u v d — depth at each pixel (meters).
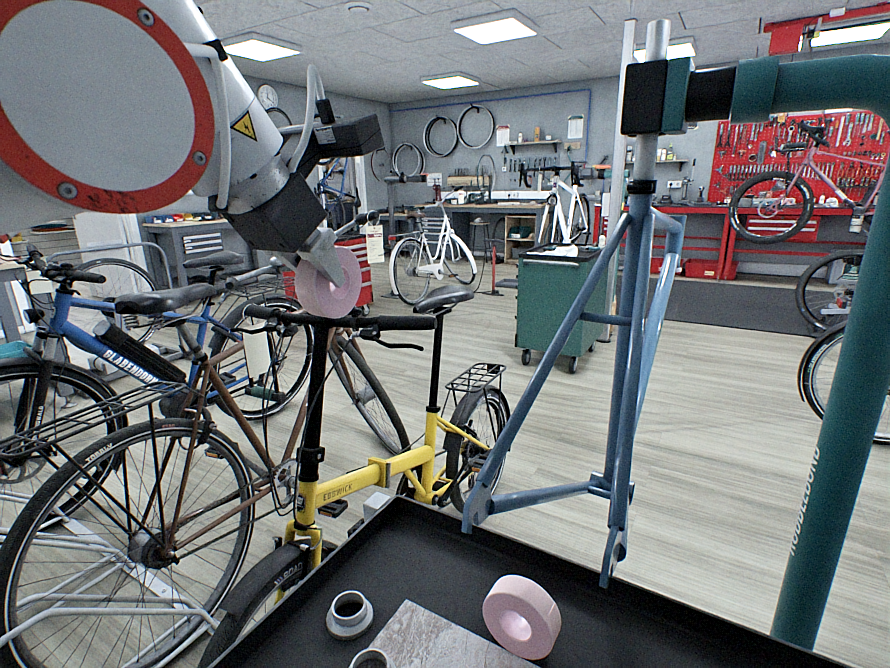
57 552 1.772
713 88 0.572
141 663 1.280
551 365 0.552
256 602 0.973
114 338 1.898
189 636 1.396
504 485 2.102
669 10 4.016
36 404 1.706
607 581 0.400
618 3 3.826
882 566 1.628
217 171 0.328
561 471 2.193
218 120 0.311
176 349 3.780
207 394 2.346
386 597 0.514
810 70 0.528
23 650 1.042
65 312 1.746
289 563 1.061
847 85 0.514
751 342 3.806
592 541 1.768
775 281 5.913
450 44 4.882
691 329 4.157
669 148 6.390
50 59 0.158
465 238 8.201
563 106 7.033
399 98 8.024
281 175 0.366
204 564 1.701
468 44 4.897
